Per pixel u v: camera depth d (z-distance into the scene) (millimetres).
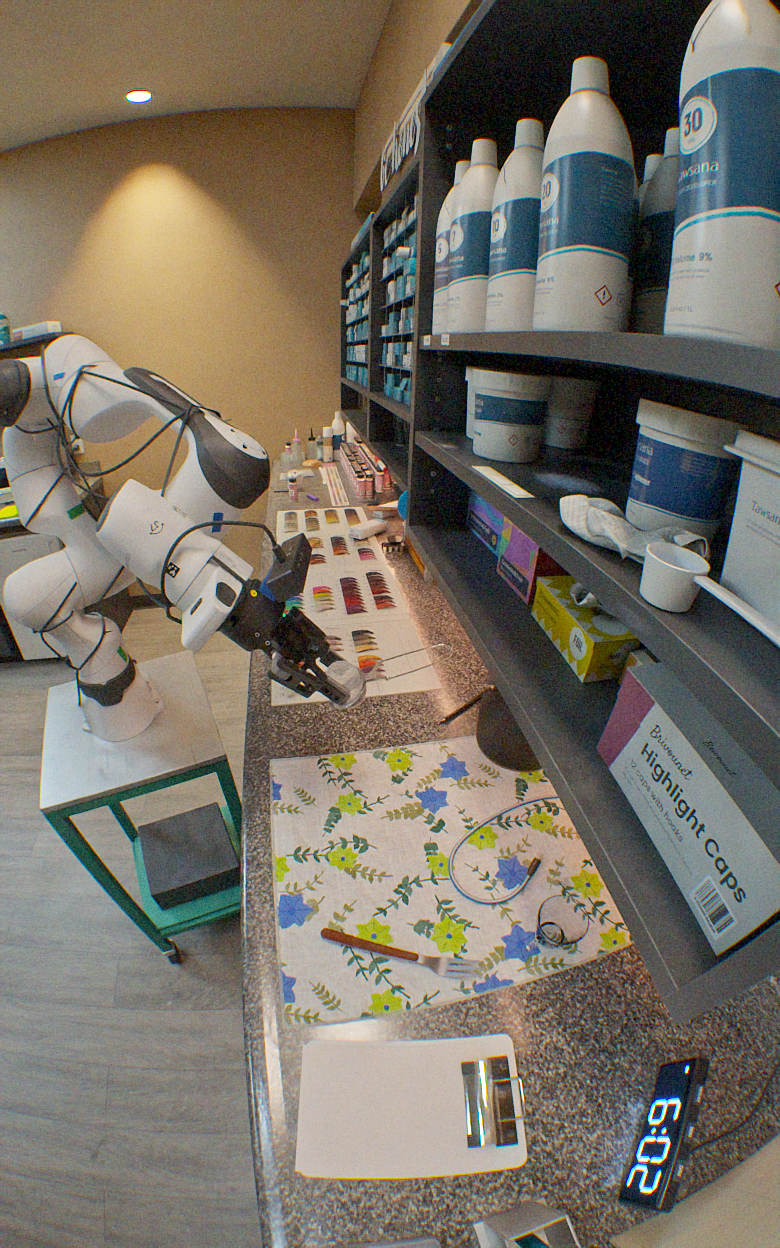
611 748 356
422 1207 232
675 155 282
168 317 1991
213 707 2119
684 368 193
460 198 428
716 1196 174
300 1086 337
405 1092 335
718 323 173
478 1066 352
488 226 432
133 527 426
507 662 486
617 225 266
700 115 123
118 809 1189
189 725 887
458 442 654
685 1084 272
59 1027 874
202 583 458
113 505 421
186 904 1110
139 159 1486
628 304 366
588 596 455
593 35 232
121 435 553
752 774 234
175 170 1567
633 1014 387
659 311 366
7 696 2064
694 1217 160
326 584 1244
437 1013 414
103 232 1657
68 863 1353
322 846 604
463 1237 203
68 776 745
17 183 1359
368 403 1429
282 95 1369
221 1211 545
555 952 468
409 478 778
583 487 477
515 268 407
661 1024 370
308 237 1907
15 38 548
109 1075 796
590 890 537
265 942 481
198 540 466
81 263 1714
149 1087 795
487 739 729
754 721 175
